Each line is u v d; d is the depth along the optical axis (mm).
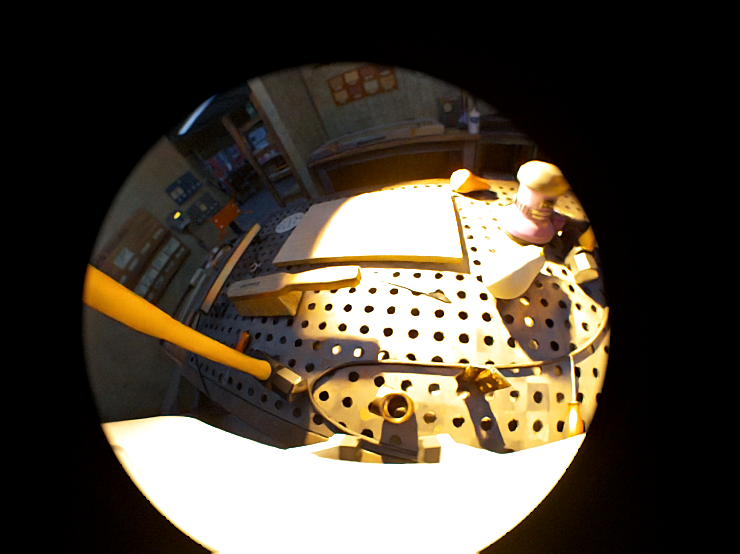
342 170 1853
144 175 1019
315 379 279
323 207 529
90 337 845
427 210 362
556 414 137
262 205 3804
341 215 462
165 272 1546
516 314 217
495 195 346
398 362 249
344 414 246
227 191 4968
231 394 331
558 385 150
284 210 694
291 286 302
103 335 970
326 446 71
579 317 166
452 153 1249
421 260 319
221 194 4632
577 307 236
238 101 2955
